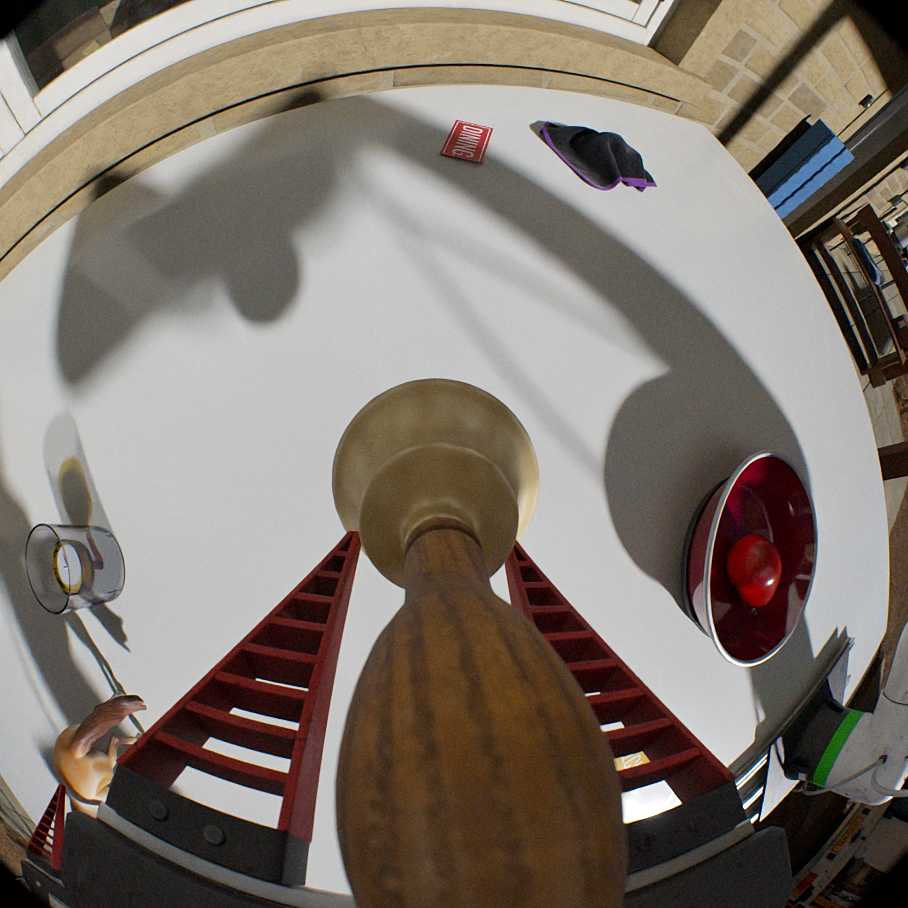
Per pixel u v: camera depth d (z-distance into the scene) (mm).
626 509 317
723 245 413
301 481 283
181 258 297
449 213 343
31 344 250
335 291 312
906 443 614
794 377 393
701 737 289
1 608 189
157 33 157
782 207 969
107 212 291
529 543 300
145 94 219
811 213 1371
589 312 345
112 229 289
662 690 294
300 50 284
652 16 322
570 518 308
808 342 419
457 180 354
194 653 244
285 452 285
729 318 383
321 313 307
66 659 207
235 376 288
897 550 1485
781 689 314
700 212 419
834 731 226
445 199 346
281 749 62
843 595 357
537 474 152
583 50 380
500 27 324
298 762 53
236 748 231
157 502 260
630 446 327
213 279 298
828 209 1212
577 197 375
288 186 326
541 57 399
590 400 328
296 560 273
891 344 1997
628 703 74
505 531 103
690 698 296
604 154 363
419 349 313
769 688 311
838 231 1403
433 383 145
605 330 344
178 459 269
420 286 324
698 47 339
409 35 316
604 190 385
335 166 338
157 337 281
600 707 73
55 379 254
